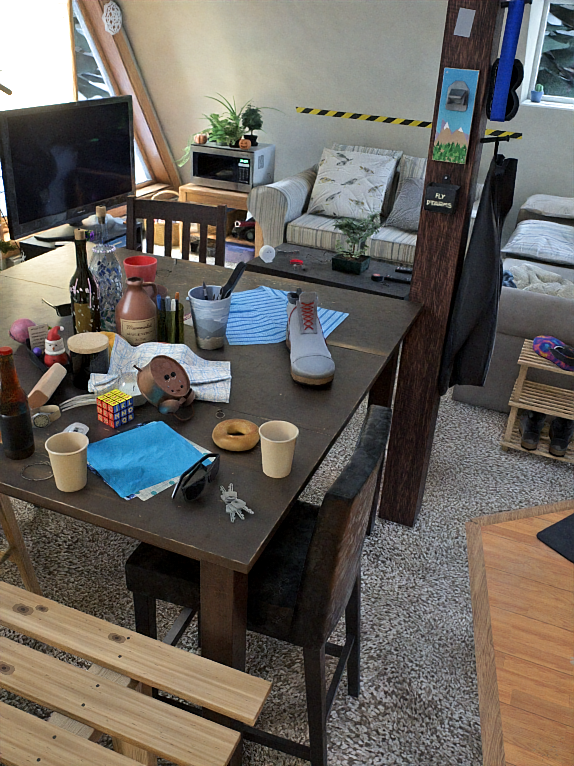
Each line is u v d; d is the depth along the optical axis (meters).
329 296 2.345
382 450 1.450
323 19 4.566
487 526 2.758
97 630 1.418
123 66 5.344
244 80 5.236
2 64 4.310
